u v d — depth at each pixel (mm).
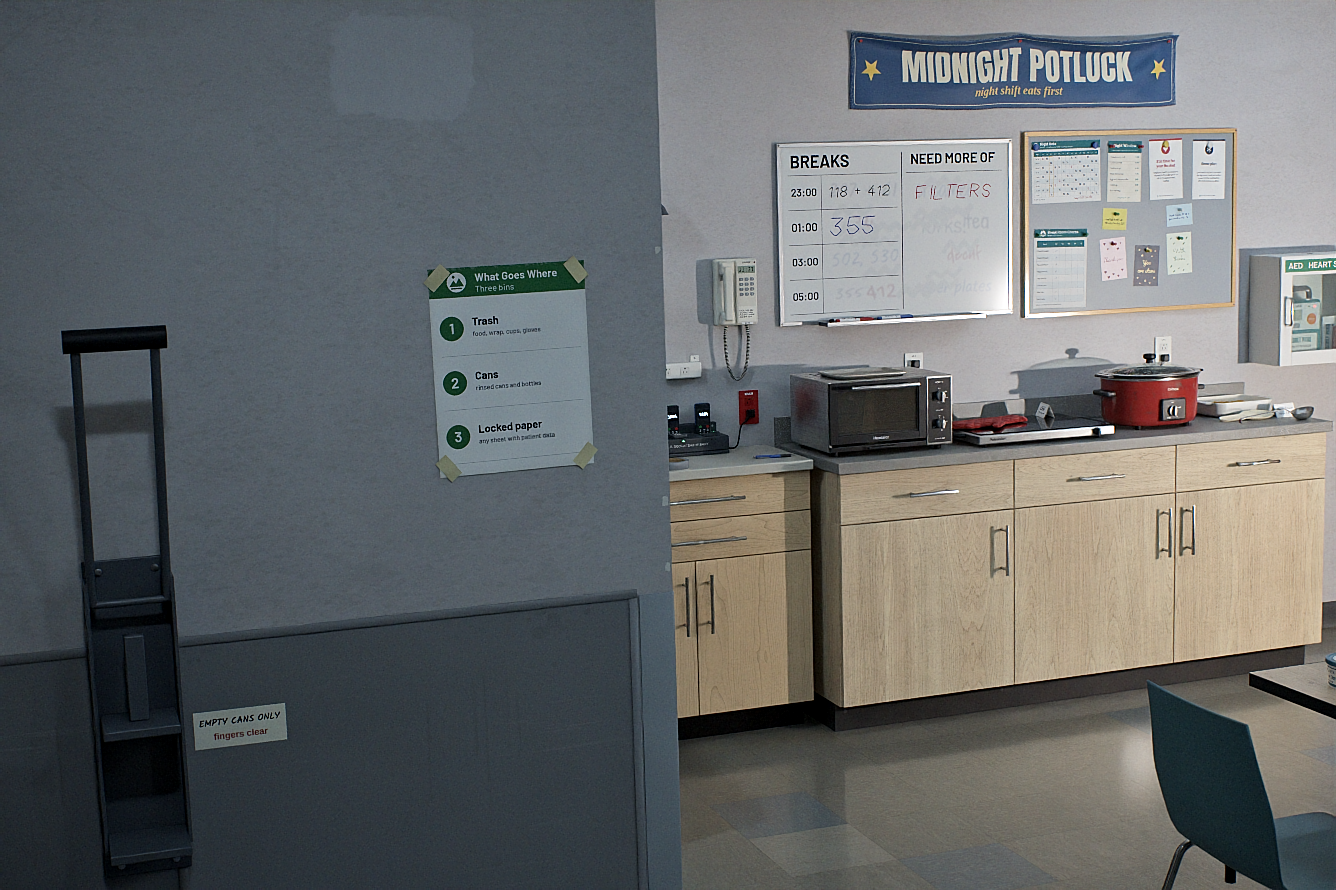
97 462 2323
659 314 2551
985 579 6036
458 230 2442
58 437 2304
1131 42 6489
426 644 2499
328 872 2493
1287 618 6472
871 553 5882
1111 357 6672
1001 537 6036
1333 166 6895
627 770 2623
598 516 2559
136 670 2314
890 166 6266
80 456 2221
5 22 2220
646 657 2608
